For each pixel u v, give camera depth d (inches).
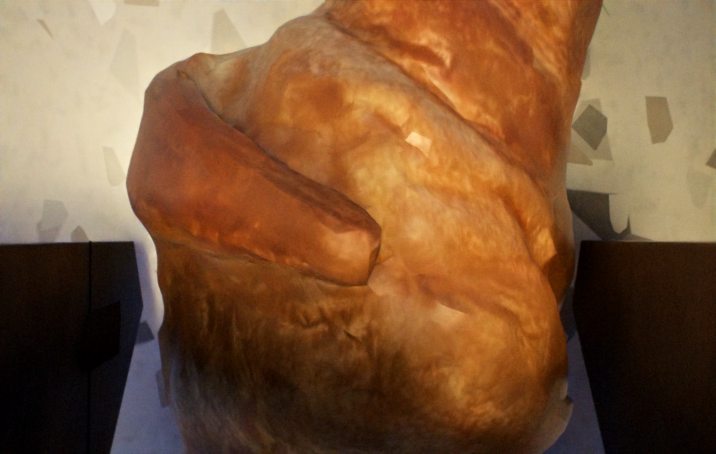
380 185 4.95
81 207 6.79
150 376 6.88
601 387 5.50
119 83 6.80
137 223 6.84
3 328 3.81
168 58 6.83
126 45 6.79
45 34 6.72
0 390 3.78
